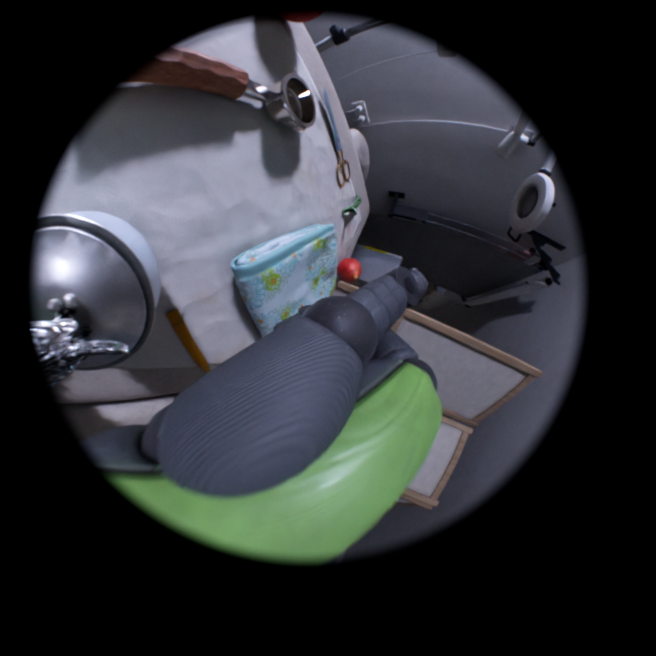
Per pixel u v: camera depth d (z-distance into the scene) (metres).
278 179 0.157
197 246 0.118
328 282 0.305
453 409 0.365
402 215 0.981
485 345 0.283
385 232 1.375
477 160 0.354
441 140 0.408
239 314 0.195
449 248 0.969
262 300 0.167
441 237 0.926
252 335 0.233
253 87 0.057
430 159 0.567
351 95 0.404
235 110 0.073
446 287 1.639
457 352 0.364
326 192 0.241
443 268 1.302
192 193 0.093
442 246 1.013
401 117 0.417
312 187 0.209
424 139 0.468
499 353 0.243
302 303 0.250
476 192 0.525
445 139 0.387
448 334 0.378
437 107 0.256
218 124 0.073
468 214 0.720
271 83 0.072
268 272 0.152
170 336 0.118
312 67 0.077
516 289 0.567
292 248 0.170
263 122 0.100
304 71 0.077
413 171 0.735
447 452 0.264
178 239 0.100
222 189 0.113
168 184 0.073
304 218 0.226
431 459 0.275
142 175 0.052
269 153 0.128
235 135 0.090
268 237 0.187
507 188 0.324
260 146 0.116
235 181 0.119
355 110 0.477
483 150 0.282
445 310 2.758
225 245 0.143
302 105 0.105
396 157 0.705
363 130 0.618
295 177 0.175
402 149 0.620
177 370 0.132
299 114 0.114
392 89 0.285
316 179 0.207
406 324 0.491
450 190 0.669
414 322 0.468
